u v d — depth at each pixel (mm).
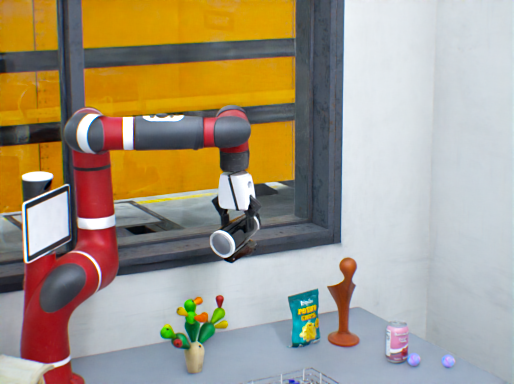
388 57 3834
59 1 3351
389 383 3277
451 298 3985
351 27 3742
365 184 3889
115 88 5787
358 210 3896
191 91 5994
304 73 3862
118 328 3549
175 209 8460
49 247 3149
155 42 5842
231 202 3287
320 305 3897
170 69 5912
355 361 3444
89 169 3234
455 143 3874
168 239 3673
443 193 3961
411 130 3938
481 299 3840
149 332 3603
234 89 6110
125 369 3381
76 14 3342
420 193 4009
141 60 5803
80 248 3229
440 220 3993
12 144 5583
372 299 3998
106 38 5711
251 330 3710
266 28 6132
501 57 3623
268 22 6131
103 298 3505
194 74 5983
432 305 4088
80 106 3403
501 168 3680
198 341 3368
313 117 3841
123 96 5816
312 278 3860
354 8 3733
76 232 3474
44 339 3138
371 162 3884
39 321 3117
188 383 3276
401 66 3866
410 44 3866
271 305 3802
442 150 3941
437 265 4036
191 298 3652
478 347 3882
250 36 6096
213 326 3384
